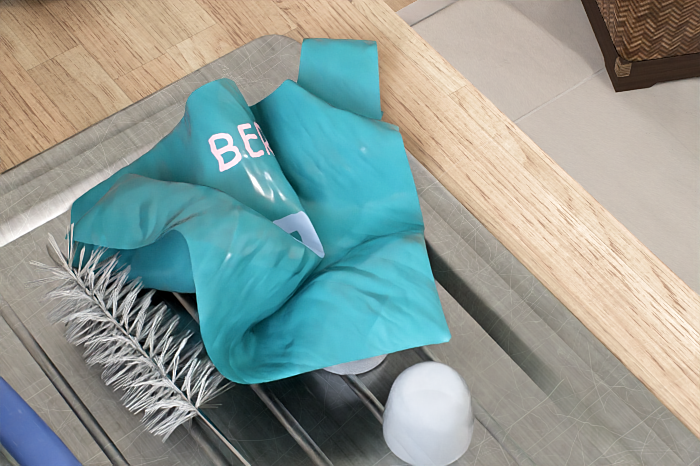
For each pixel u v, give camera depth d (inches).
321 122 38.62
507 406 35.80
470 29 92.28
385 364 36.46
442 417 35.63
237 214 34.84
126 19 42.77
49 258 38.21
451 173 39.63
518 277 37.55
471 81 89.85
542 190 39.32
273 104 39.31
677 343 36.65
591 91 89.43
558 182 39.47
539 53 91.17
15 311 37.29
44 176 39.40
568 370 36.08
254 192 37.19
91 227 36.02
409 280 34.93
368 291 34.92
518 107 88.70
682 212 84.31
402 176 38.64
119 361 36.48
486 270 37.74
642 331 36.84
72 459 33.86
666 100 89.05
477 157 39.95
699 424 35.37
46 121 40.60
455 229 38.45
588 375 36.01
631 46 86.85
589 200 39.14
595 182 85.51
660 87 89.63
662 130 87.73
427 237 38.32
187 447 35.14
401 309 34.34
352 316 34.47
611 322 36.99
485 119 40.70
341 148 38.48
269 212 37.33
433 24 92.51
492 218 38.79
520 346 36.53
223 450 35.10
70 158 39.74
